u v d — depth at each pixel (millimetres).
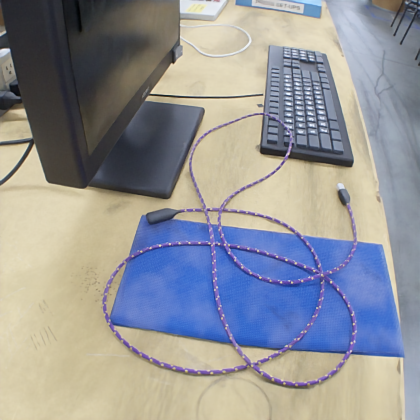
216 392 302
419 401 945
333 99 649
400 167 1781
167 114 588
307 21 1068
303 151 527
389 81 2565
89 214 450
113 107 392
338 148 525
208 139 567
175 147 524
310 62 769
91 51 315
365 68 2704
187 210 447
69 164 345
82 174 354
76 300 364
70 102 301
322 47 895
